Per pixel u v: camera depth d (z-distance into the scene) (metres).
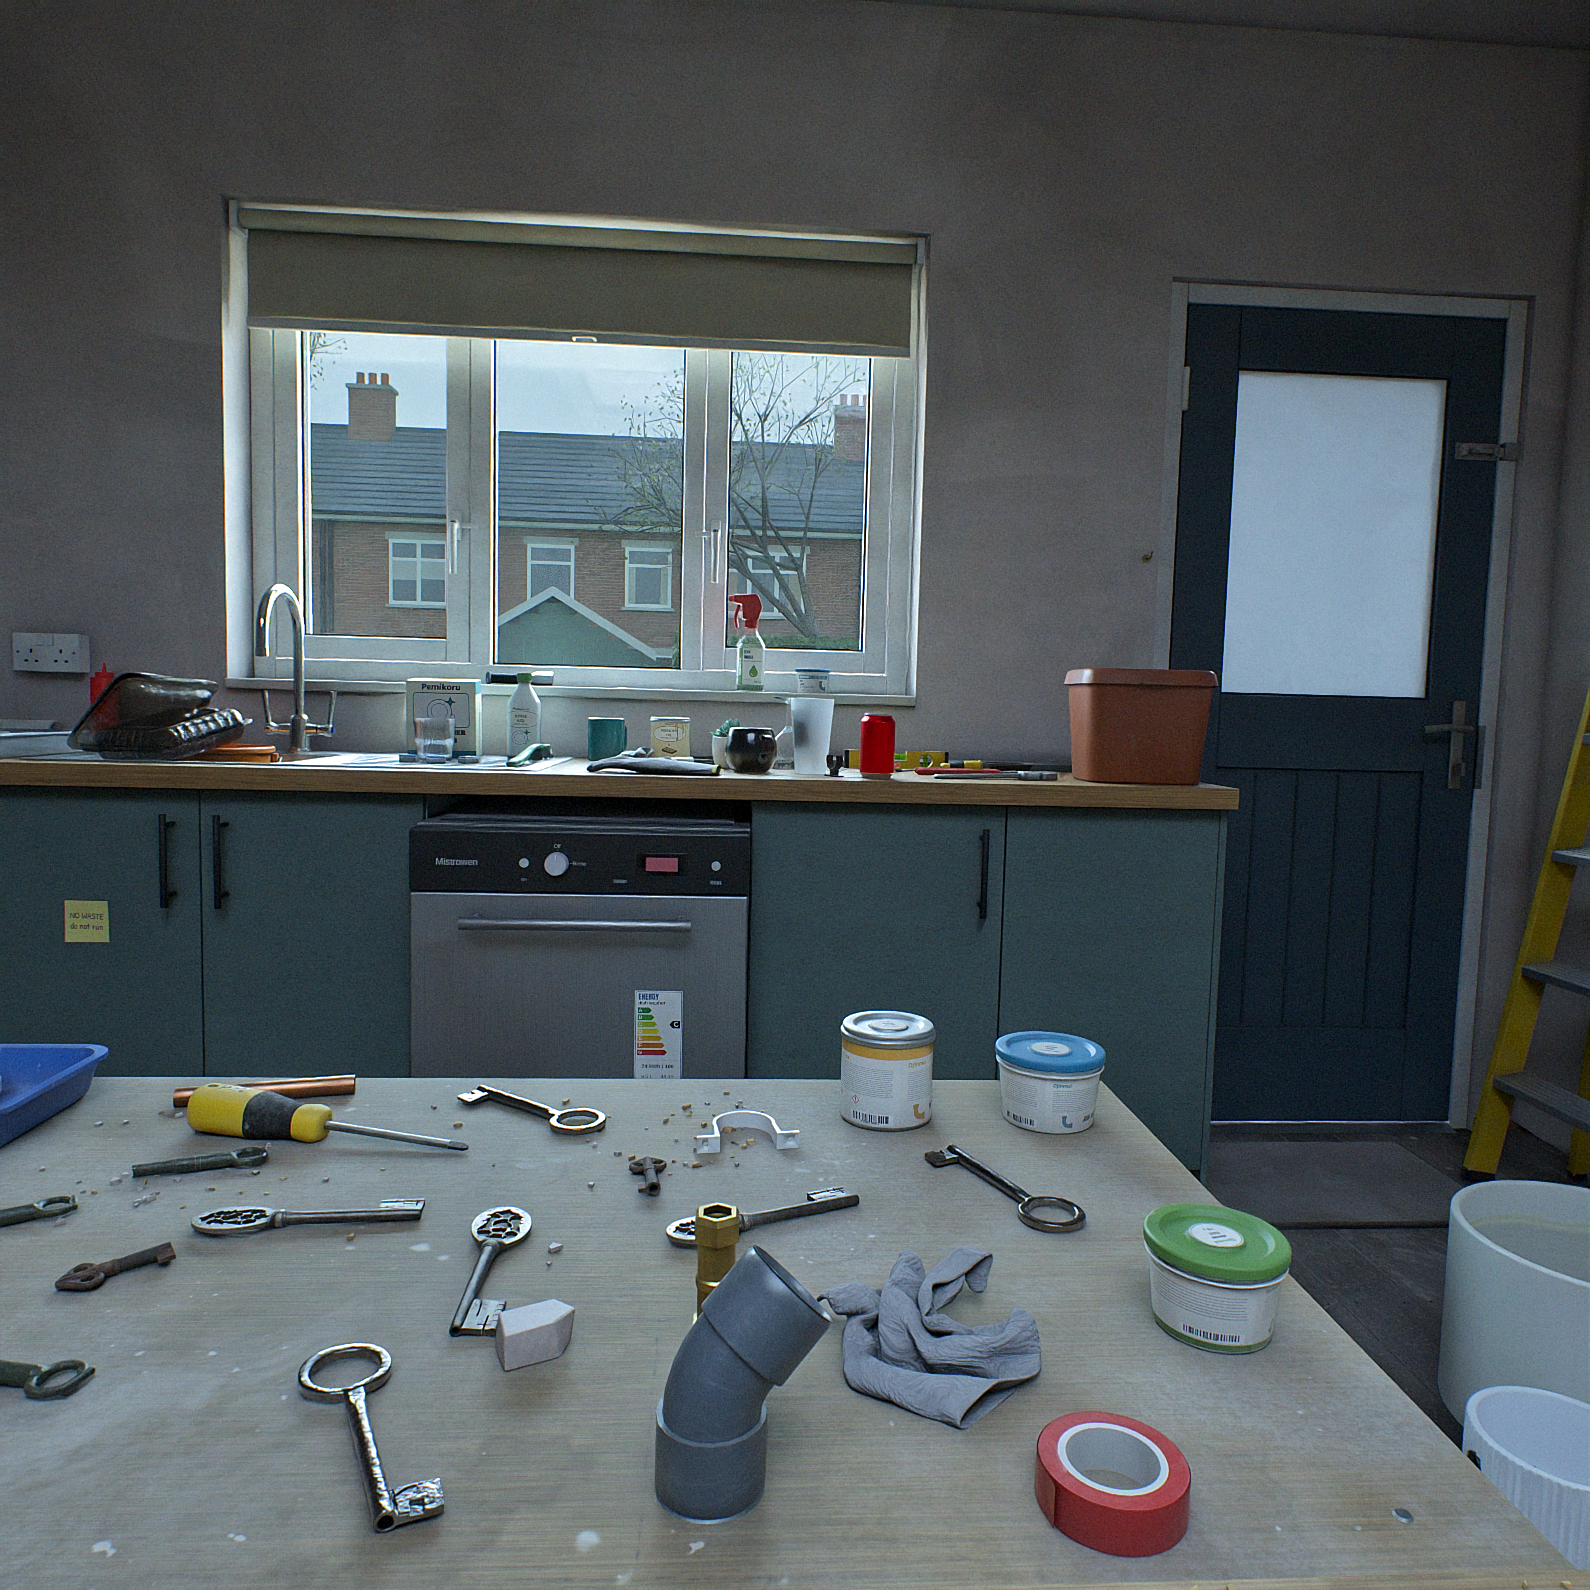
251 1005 2.033
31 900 1.993
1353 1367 0.554
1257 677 2.733
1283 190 2.609
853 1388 0.524
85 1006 2.014
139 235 2.455
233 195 2.469
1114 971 2.134
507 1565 0.413
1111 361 2.615
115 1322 0.565
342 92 2.459
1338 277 2.634
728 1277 0.461
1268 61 2.583
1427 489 2.723
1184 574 2.690
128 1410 0.497
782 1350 0.442
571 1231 0.675
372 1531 0.429
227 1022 2.033
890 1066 0.841
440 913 1.927
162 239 2.459
